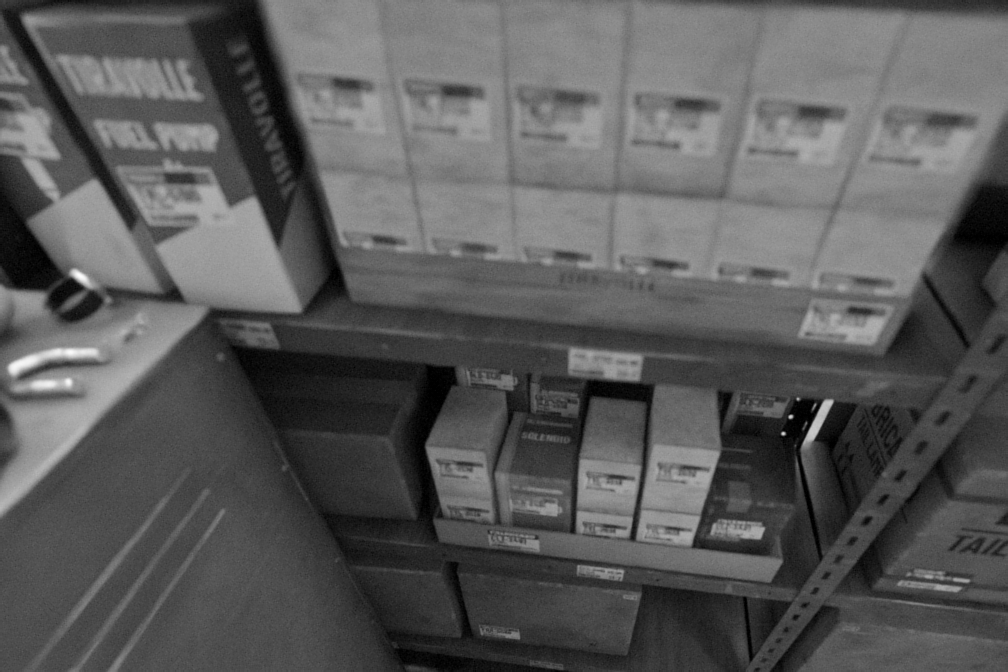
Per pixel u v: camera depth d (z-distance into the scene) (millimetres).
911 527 628
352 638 821
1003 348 415
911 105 338
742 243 417
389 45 358
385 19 348
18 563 335
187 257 462
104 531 391
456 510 709
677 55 338
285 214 461
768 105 349
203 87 366
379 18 348
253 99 410
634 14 326
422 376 754
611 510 671
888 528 678
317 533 686
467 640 1027
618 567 731
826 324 451
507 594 881
